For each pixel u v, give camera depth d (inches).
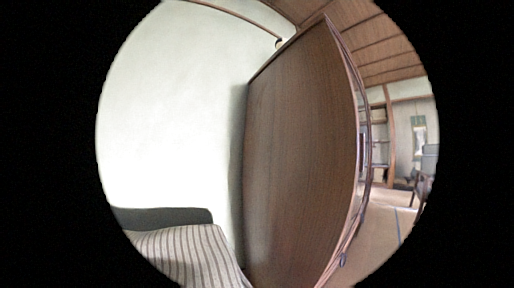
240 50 19.77
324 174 5.96
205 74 15.73
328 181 5.64
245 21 20.42
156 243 4.02
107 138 5.50
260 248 10.88
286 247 7.20
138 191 8.29
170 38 10.66
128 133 8.16
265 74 14.02
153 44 8.87
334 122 5.74
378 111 73.93
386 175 68.27
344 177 4.84
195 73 14.65
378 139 82.44
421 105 40.20
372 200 44.32
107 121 5.45
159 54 10.12
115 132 6.57
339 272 11.43
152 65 9.73
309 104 7.47
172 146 12.69
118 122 6.91
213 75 16.62
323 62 6.29
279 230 8.49
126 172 7.45
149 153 10.33
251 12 21.65
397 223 17.92
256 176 13.45
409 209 20.30
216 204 15.88
